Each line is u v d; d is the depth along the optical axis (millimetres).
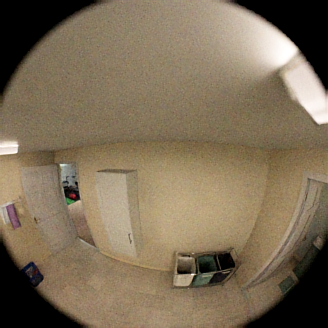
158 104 289
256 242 856
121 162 1206
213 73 128
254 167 991
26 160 701
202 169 1090
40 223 796
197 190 1121
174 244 1242
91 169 1288
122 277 1063
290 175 542
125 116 377
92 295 435
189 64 117
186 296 725
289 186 543
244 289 475
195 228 1173
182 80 167
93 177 1297
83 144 1080
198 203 1135
